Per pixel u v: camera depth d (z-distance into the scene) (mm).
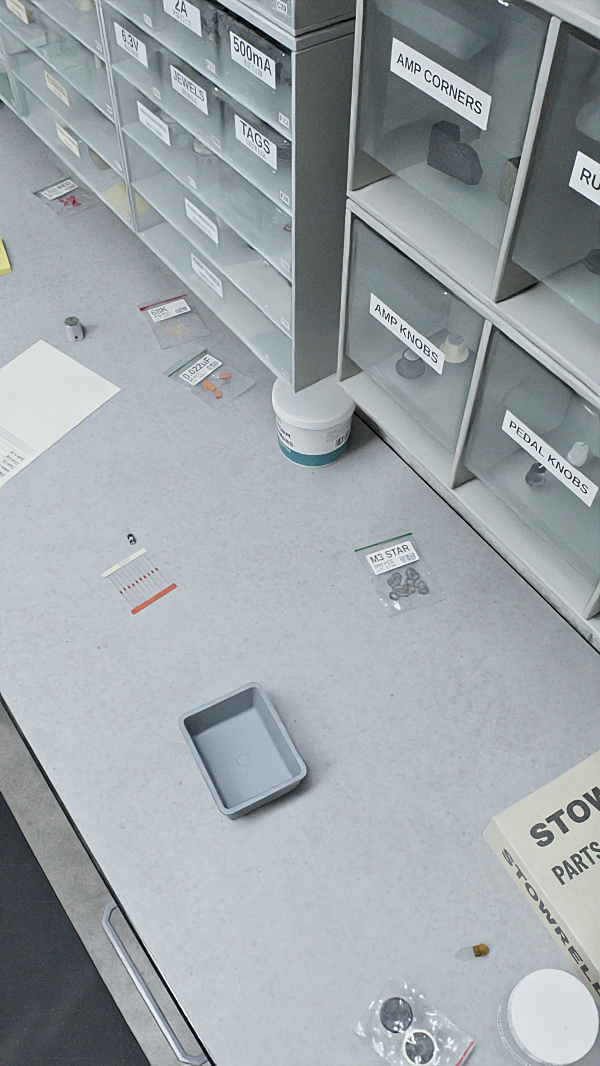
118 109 857
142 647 883
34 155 1394
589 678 865
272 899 744
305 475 1012
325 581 930
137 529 967
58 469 1016
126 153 897
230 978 708
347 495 996
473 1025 688
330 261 738
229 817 769
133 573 934
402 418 759
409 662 875
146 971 1505
